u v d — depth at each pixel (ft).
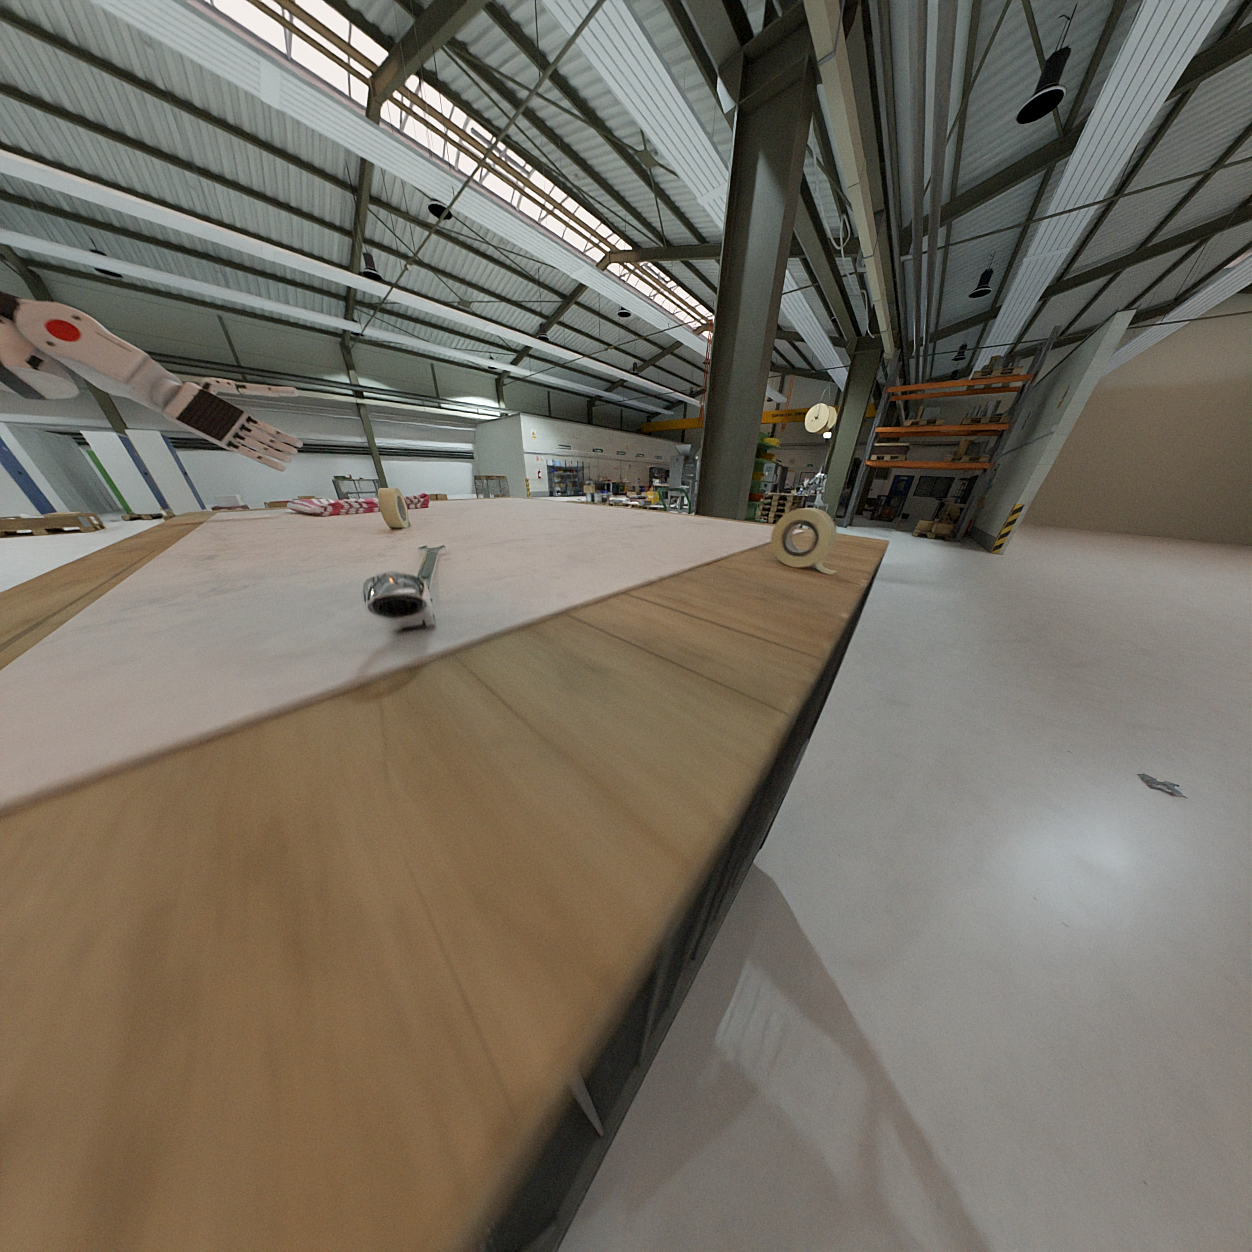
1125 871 2.930
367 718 0.320
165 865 0.188
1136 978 2.237
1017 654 7.190
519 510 2.239
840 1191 1.518
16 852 0.188
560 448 56.980
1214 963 2.302
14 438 21.759
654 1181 1.541
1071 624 9.105
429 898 0.183
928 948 2.428
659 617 0.583
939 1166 1.576
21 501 19.500
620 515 2.062
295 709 0.327
